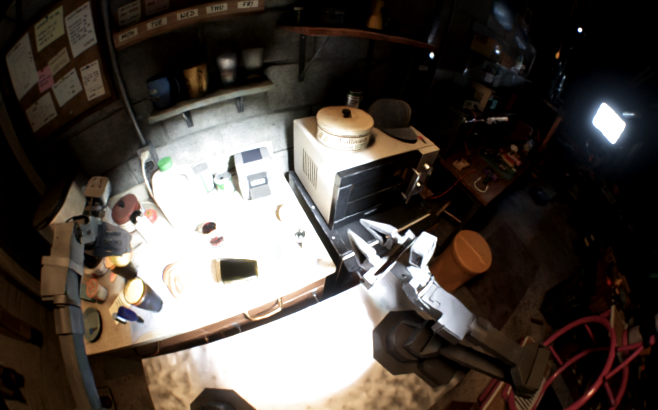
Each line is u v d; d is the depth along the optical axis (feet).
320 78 2.583
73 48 0.537
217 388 1.329
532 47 4.126
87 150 1.339
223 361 1.523
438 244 5.389
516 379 0.708
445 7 2.311
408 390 1.515
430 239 1.049
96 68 0.893
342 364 1.674
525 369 0.701
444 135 4.134
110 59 0.976
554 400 2.356
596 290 2.139
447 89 3.714
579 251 6.040
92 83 0.953
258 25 1.689
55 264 0.339
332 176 2.050
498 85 4.847
